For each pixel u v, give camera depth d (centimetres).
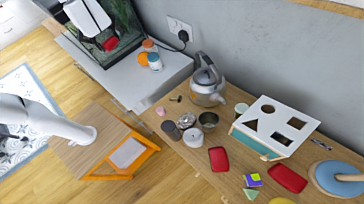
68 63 224.3
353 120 45.5
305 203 48.2
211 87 56.8
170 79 78.5
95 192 138.4
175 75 78.7
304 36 37.9
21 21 267.5
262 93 64.7
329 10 29.7
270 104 50.3
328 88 43.5
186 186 125.6
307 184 50.1
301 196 49.1
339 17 31.1
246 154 57.4
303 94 50.9
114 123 88.9
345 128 49.4
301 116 46.4
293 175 48.6
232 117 64.3
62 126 68.7
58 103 194.4
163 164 136.6
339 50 35.2
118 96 78.8
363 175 38.8
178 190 125.5
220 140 61.4
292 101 56.5
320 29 34.7
